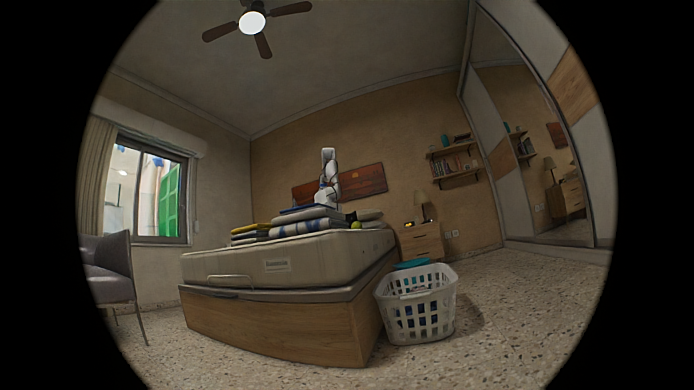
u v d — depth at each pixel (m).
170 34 1.073
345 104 3.029
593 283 0.387
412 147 2.602
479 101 1.896
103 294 0.421
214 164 2.686
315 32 1.773
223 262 0.949
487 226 2.148
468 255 2.175
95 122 0.787
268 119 3.211
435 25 1.739
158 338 0.720
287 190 3.151
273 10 1.150
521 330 0.483
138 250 1.318
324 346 0.680
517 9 0.584
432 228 2.030
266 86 2.450
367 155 2.795
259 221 3.267
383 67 2.497
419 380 0.468
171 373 0.431
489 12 0.883
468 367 0.441
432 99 2.583
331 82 2.675
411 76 2.699
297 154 3.184
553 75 0.621
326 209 0.949
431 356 0.591
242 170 3.291
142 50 1.009
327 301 0.701
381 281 1.085
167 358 0.538
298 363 0.702
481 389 0.313
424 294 0.688
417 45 2.095
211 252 1.007
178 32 1.111
